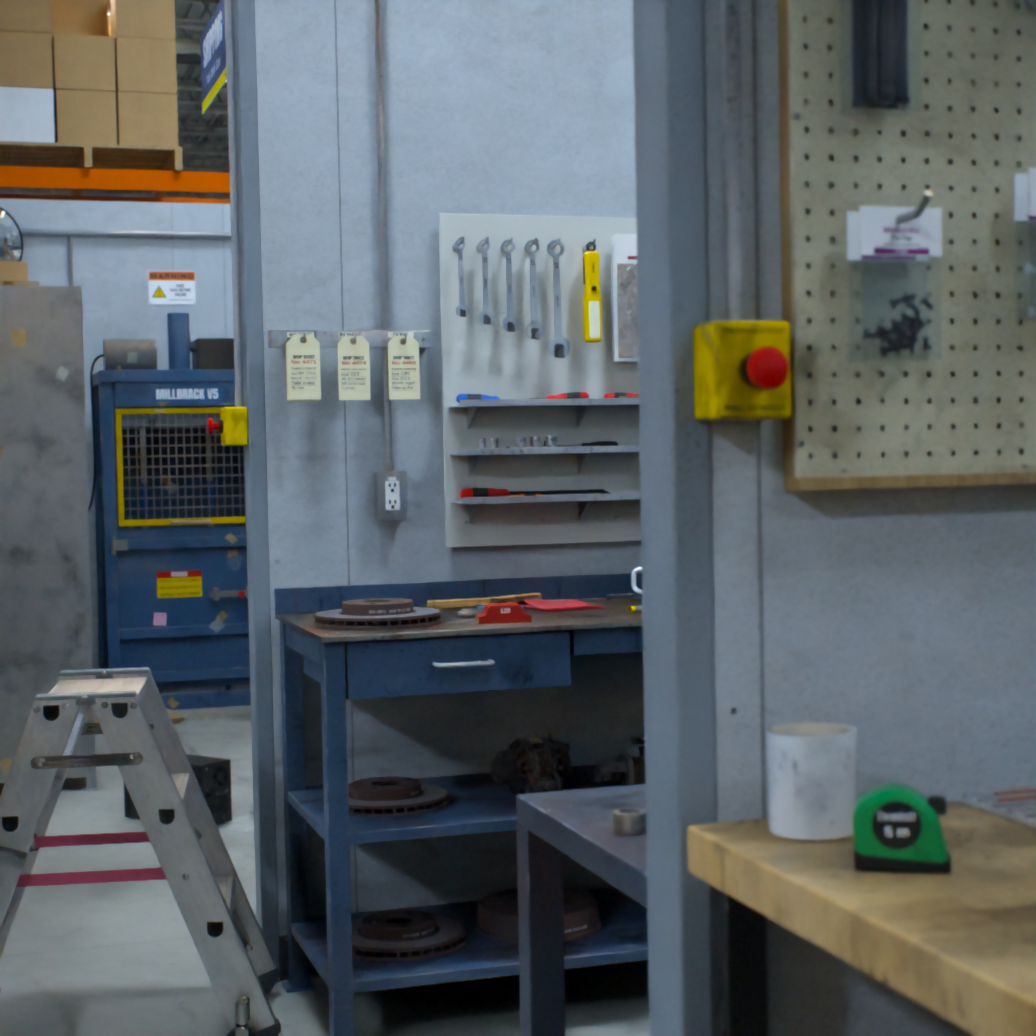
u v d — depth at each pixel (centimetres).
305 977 408.5
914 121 166.4
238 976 362.5
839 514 168.4
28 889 509.4
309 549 414.1
